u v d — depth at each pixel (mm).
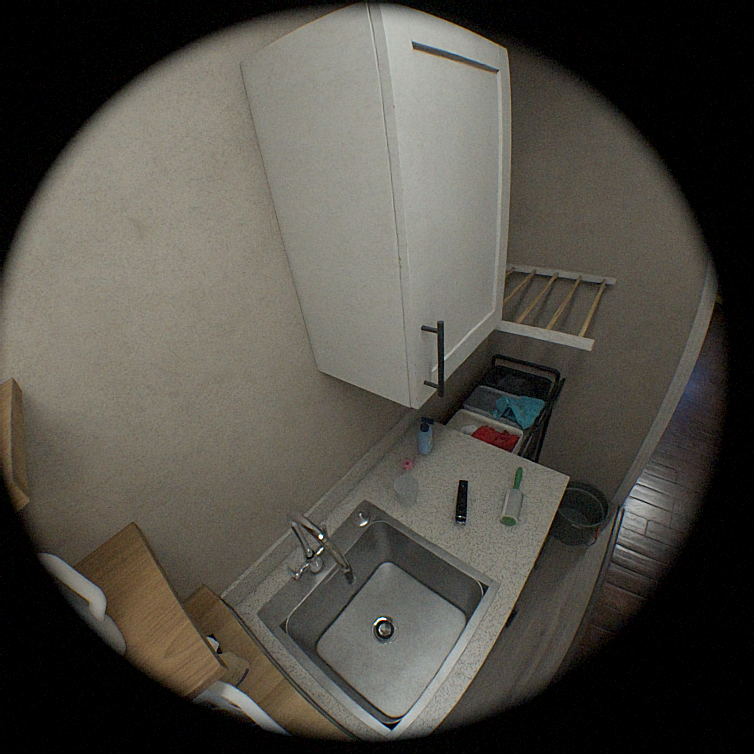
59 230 391
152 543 636
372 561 1119
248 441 764
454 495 1077
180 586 717
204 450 680
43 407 434
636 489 1829
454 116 500
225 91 496
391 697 817
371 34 342
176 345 576
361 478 1182
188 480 668
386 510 1071
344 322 686
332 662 922
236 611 857
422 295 563
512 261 1531
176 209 508
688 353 1174
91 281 445
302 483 960
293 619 849
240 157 559
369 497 1123
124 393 528
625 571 1460
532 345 1687
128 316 501
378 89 382
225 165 544
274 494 882
